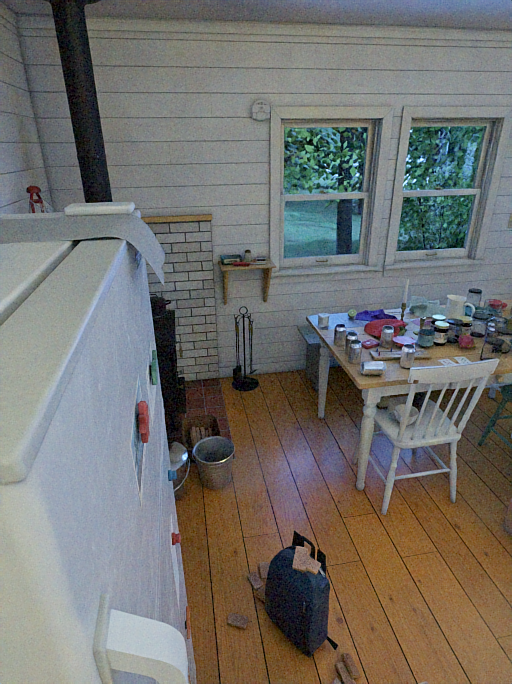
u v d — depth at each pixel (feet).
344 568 6.462
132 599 1.355
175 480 7.440
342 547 6.798
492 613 5.820
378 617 5.789
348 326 8.633
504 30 9.378
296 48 8.884
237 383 11.400
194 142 9.280
